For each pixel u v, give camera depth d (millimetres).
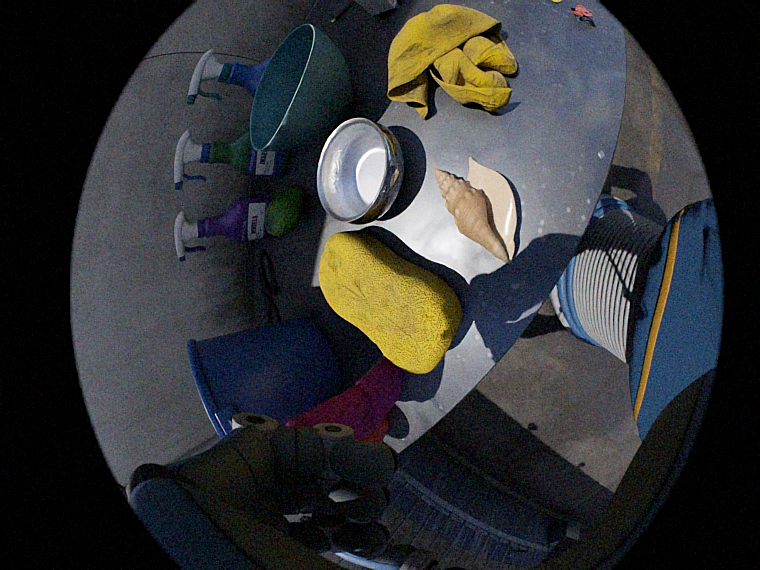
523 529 747
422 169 212
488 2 81
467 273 215
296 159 327
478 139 170
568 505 739
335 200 256
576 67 72
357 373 362
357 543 59
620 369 554
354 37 193
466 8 80
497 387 997
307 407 297
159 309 282
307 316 412
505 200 156
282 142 186
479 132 167
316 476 82
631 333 222
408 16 142
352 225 286
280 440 70
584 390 700
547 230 158
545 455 870
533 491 943
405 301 196
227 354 226
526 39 90
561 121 115
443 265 228
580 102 92
